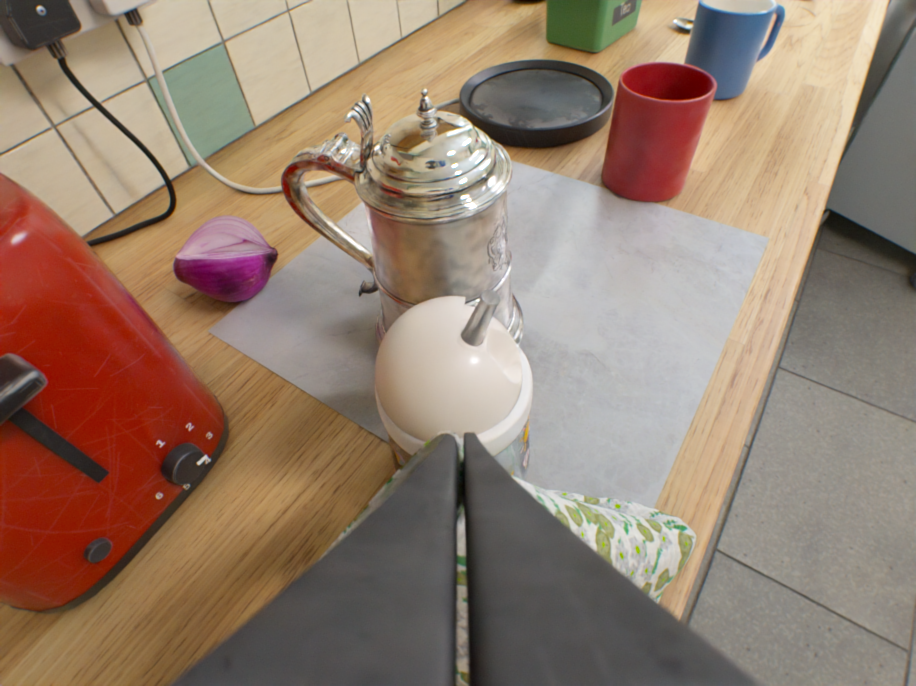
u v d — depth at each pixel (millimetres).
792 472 1229
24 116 427
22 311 202
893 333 1466
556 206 485
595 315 395
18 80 414
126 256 487
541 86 611
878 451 1244
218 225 414
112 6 400
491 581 70
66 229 227
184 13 502
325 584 69
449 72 690
